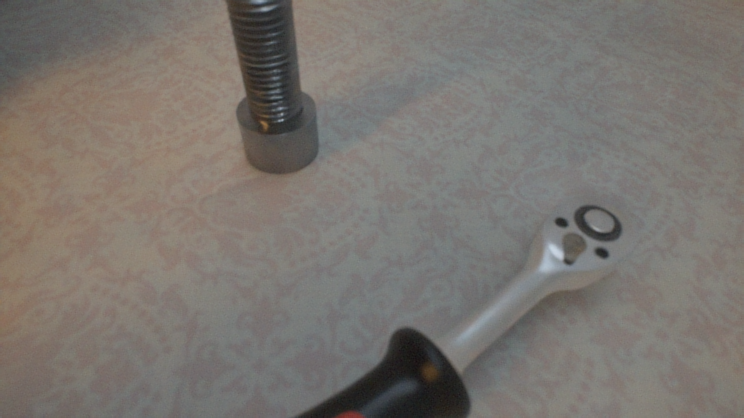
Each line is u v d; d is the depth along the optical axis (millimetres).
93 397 109
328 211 153
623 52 238
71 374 112
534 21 258
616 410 112
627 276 140
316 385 113
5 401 108
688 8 280
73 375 112
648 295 136
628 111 201
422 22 251
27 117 180
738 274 142
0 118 179
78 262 135
